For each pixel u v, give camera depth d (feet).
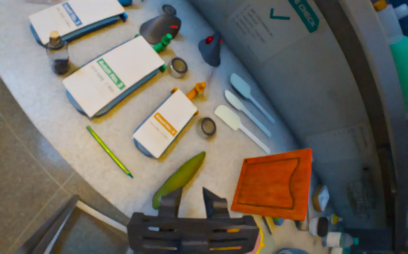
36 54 0.781
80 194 2.872
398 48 0.669
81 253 2.511
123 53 1.077
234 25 1.747
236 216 1.415
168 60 1.396
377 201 2.163
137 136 1.024
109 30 1.130
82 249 2.552
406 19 0.794
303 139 2.301
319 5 1.187
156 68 1.217
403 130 0.708
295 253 1.425
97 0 1.018
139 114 1.147
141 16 1.332
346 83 1.487
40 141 2.614
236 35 1.821
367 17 0.530
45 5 0.833
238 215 1.430
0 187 1.905
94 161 0.905
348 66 1.370
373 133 1.621
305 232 2.050
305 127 2.158
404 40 0.634
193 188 1.250
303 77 1.737
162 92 1.294
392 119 0.725
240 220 0.610
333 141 2.026
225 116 1.586
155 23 1.260
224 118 1.576
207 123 1.438
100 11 1.021
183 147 1.288
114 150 0.993
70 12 0.882
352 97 1.533
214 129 1.420
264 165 1.377
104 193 0.892
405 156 0.776
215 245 0.564
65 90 0.877
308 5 1.225
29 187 2.282
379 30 0.529
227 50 1.913
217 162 1.439
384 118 1.433
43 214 2.314
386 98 0.688
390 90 0.651
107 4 1.063
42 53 0.807
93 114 0.893
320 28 1.302
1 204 1.836
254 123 1.859
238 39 1.844
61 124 0.830
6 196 1.942
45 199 2.421
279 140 2.088
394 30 0.916
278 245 1.653
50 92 0.817
